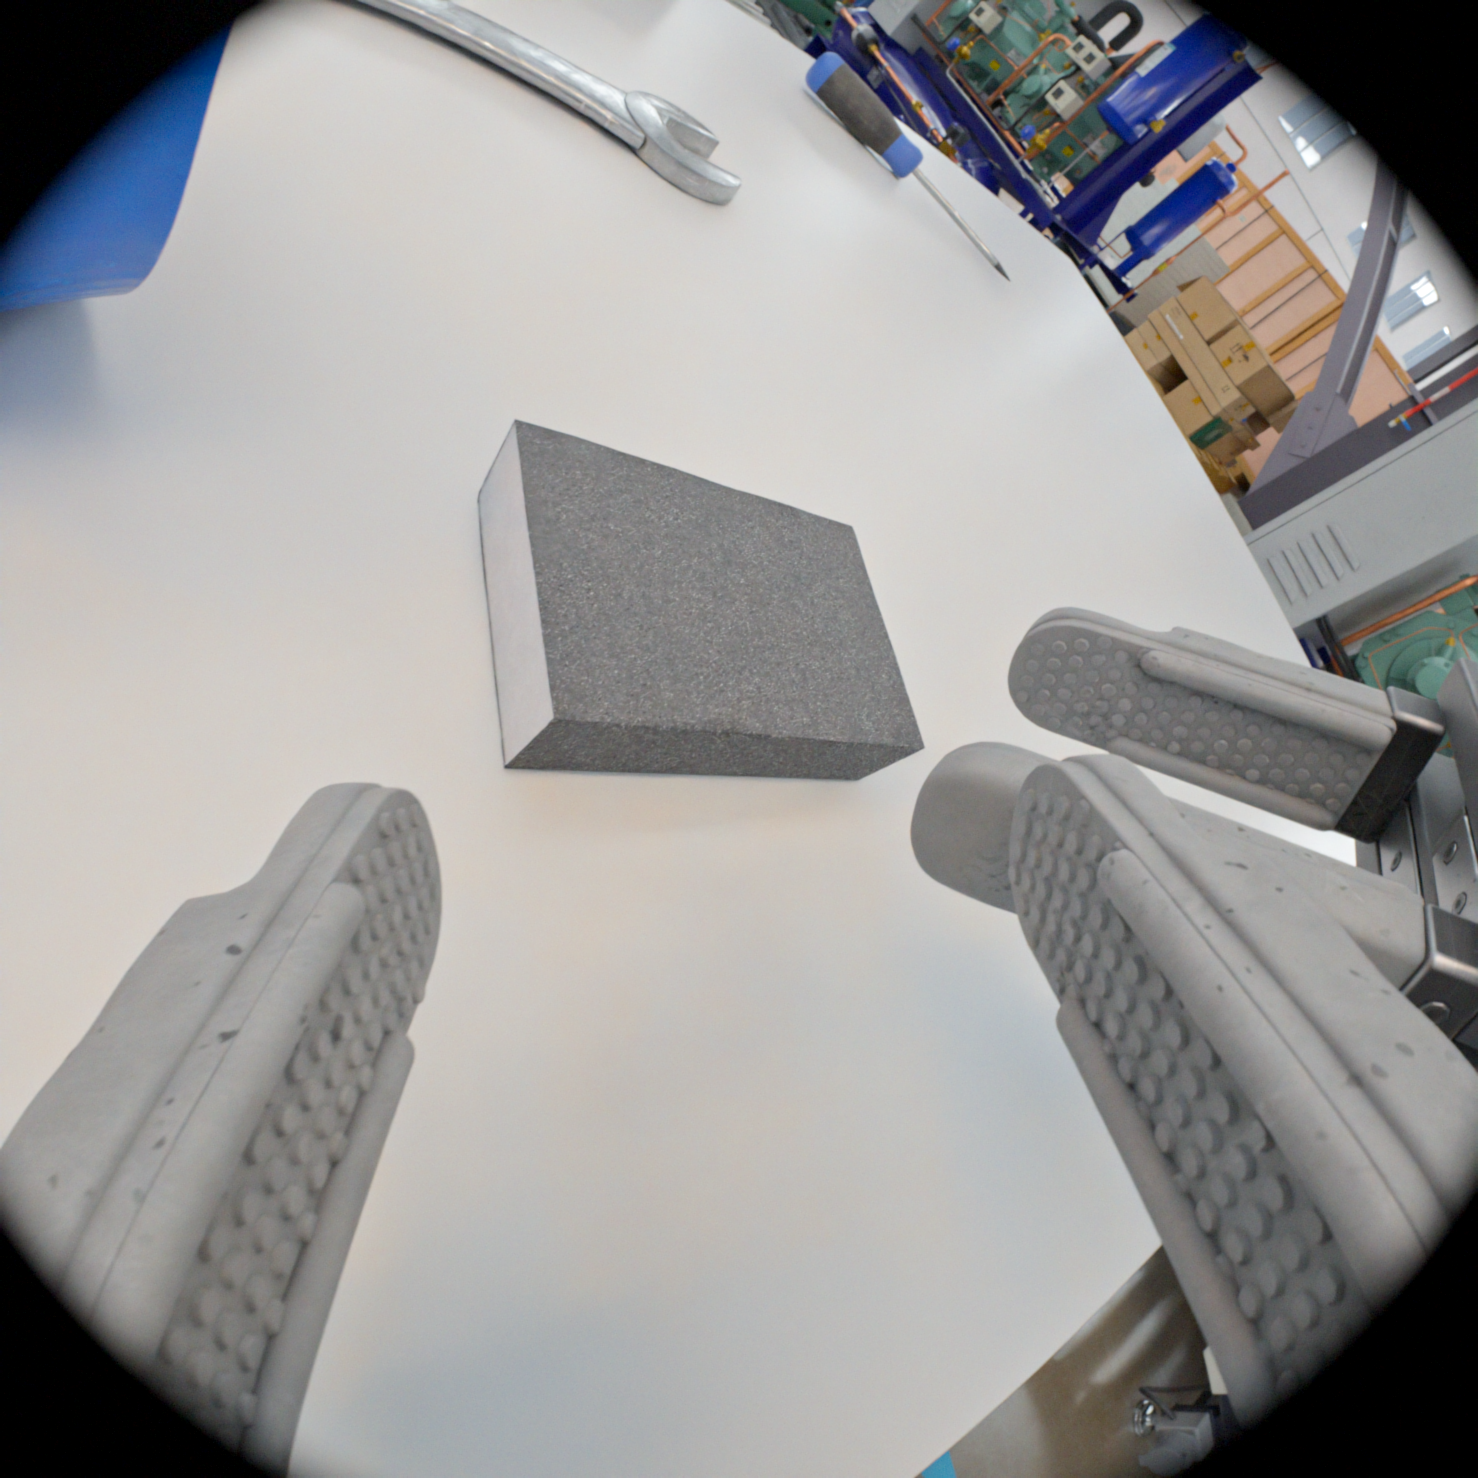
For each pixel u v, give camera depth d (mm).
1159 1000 70
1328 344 5021
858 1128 159
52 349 124
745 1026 154
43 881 96
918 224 496
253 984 60
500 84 259
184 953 62
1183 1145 65
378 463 158
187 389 138
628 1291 119
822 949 174
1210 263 4820
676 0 442
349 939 71
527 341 203
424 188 206
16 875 94
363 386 164
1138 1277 1291
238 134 172
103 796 105
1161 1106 69
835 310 337
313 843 78
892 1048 174
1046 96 1771
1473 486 1107
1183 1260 60
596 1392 108
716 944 158
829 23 3139
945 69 2349
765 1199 140
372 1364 94
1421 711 132
